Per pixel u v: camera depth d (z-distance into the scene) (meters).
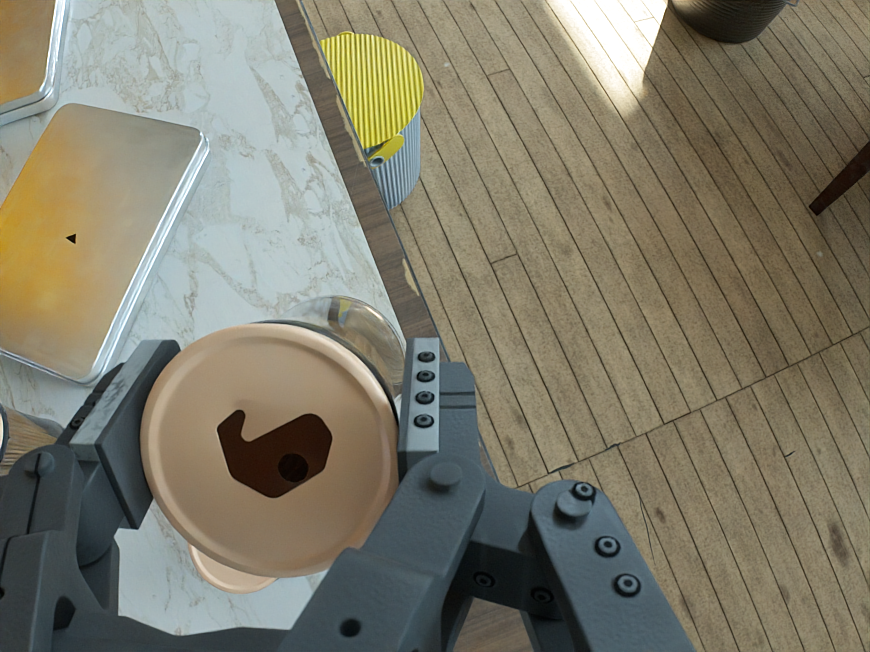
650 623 0.069
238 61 0.455
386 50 1.053
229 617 0.335
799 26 1.390
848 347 1.131
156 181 0.393
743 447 1.079
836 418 1.089
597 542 0.079
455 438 0.106
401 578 0.070
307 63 0.453
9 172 0.431
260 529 0.116
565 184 1.249
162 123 0.408
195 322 0.390
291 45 0.459
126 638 0.069
